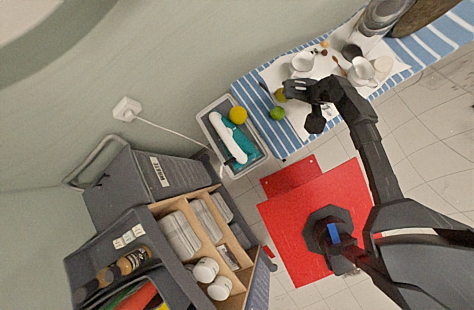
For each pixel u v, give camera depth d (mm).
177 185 793
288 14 492
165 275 452
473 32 462
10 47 286
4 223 526
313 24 603
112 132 568
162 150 1041
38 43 286
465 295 136
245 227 1301
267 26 514
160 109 667
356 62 428
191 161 1122
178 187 794
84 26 282
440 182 1147
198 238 752
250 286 803
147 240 502
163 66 461
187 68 541
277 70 575
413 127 1186
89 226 649
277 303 1399
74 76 331
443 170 1146
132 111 509
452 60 1164
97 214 617
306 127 378
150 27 322
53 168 535
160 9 304
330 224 469
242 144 534
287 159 1422
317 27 634
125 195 574
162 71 480
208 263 681
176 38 387
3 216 532
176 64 489
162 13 311
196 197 1045
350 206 533
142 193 555
